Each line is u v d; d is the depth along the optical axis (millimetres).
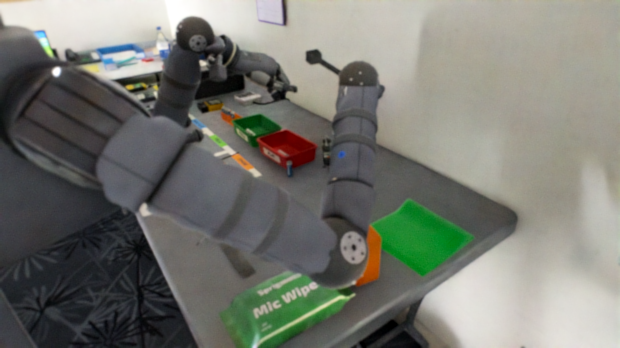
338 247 469
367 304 670
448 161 1052
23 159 418
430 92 1031
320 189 1012
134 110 372
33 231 457
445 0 907
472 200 945
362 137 571
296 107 1582
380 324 669
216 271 753
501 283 1025
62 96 343
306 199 972
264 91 1791
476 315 1139
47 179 445
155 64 2372
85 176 363
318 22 1350
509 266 986
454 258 765
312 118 1467
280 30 1583
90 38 2635
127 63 2421
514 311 1016
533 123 821
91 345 1438
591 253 798
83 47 2631
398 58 1090
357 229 501
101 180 363
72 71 352
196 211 401
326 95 1448
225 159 1182
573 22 698
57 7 2457
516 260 963
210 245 823
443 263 754
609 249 765
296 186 1029
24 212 435
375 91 630
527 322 990
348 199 516
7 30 443
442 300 1249
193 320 649
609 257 769
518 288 983
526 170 868
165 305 1607
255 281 726
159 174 372
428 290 731
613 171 717
